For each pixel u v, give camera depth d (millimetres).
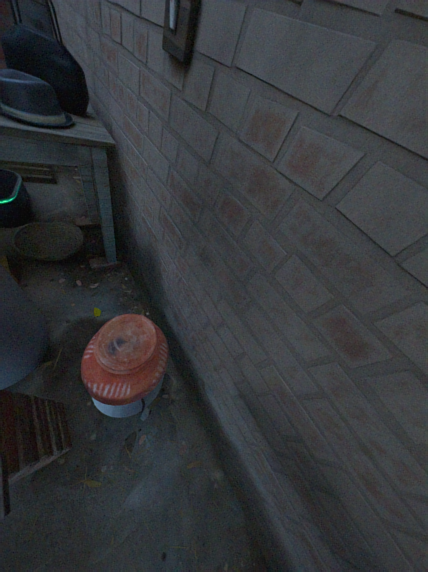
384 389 293
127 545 786
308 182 300
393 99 208
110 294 1438
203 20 374
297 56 267
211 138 440
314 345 373
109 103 919
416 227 220
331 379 360
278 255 381
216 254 545
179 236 704
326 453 421
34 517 751
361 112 231
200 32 387
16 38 715
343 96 242
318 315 350
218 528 902
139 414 1060
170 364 1275
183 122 506
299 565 652
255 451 684
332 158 266
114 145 886
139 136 750
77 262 1507
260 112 332
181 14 387
